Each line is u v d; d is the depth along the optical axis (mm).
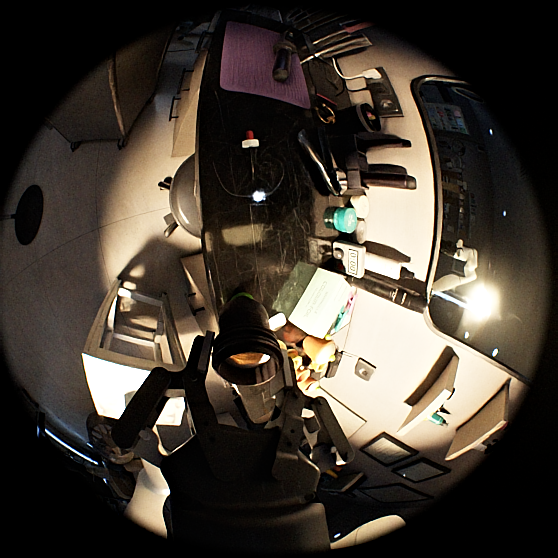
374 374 569
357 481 569
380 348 535
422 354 386
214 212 246
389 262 385
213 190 233
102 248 651
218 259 274
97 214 571
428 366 363
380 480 454
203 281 619
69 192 380
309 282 409
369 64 141
